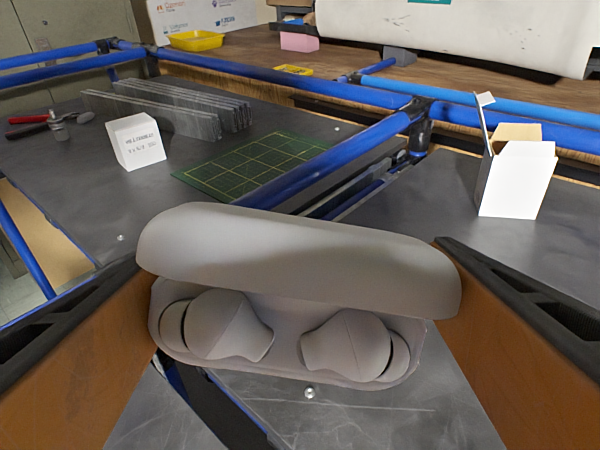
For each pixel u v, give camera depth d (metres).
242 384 0.310
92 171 0.640
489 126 0.545
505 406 0.062
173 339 0.081
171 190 0.574
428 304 0.068
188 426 0.285
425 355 0.323
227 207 0.078
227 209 0.075
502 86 1.164
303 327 0.089
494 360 0.065
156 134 0.635
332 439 0.272
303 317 0.089
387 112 1.137
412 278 0.067
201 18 2.531
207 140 0.717
